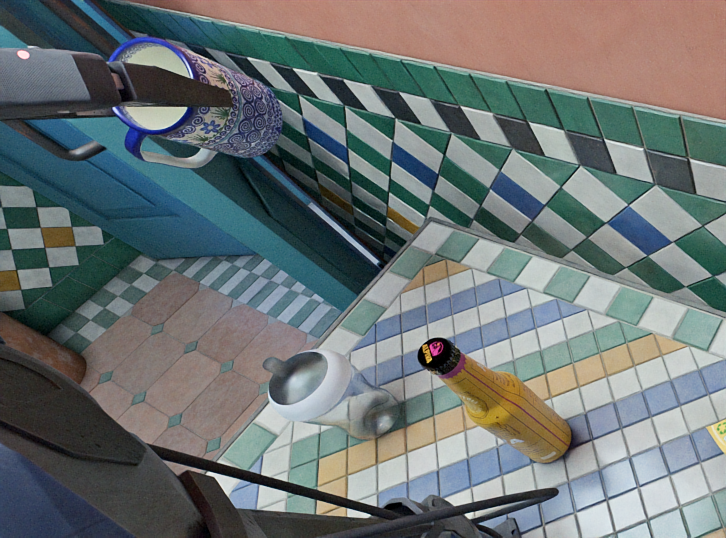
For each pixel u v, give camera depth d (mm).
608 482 551
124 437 202
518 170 656
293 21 604
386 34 549
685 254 654
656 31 402
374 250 1288
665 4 379
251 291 1812
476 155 671
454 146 676
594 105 494
